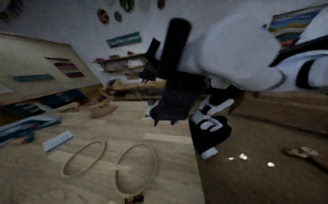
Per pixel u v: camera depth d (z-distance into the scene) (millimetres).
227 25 60
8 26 1888
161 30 1475
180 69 116
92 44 1865
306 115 814
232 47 71
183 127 392
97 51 1967
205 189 592
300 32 1208
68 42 1926
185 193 191
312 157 655
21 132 517
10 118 1243
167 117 175
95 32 1677
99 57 2075
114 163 274
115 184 216
